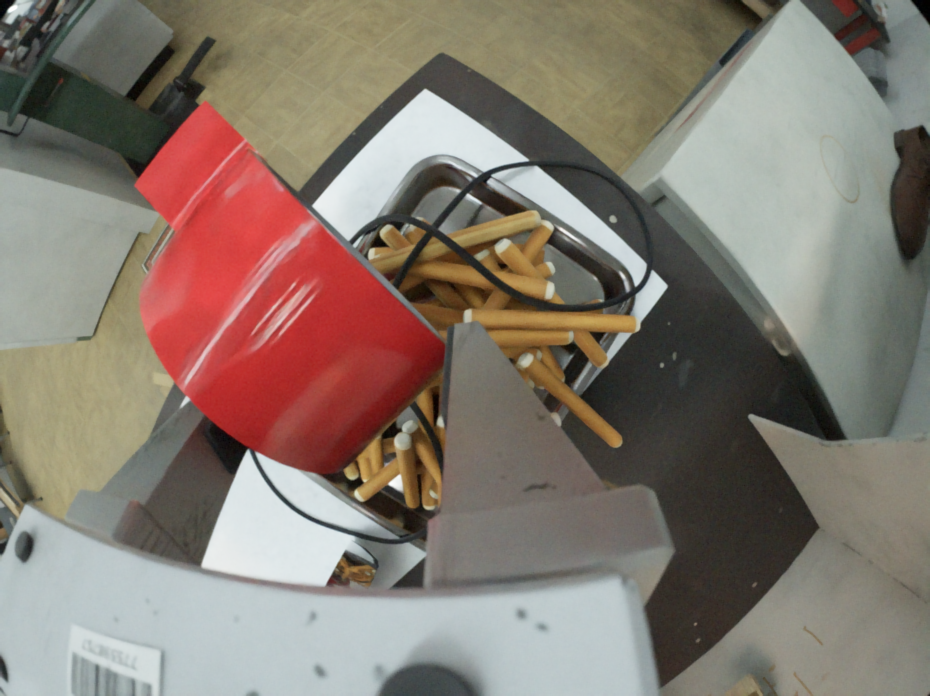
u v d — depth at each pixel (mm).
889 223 245
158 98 1103
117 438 1258
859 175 244
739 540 282
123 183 1034
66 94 488
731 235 262
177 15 1079
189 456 72
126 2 549
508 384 73
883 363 261
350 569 223
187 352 72
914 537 89
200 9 1079
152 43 920
